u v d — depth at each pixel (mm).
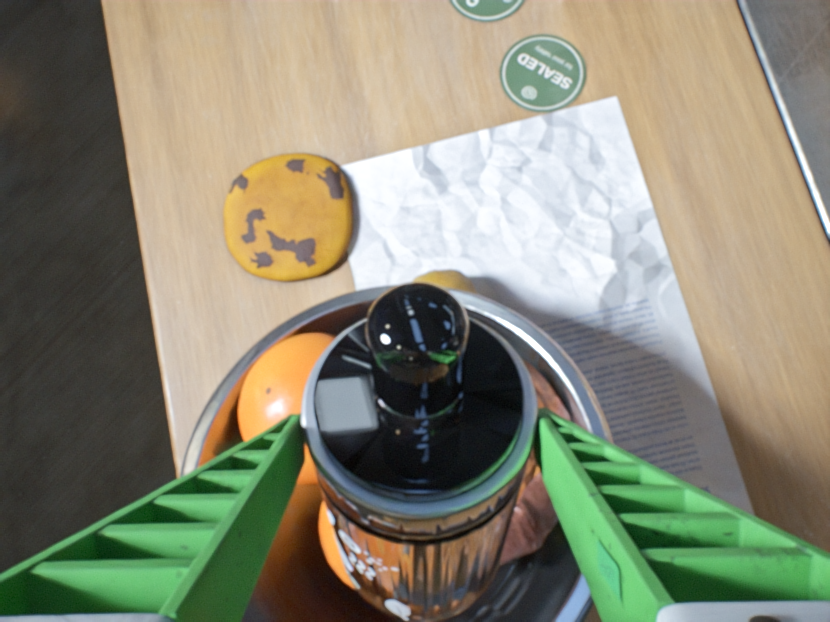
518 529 345
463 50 517
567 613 315
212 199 508
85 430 1341
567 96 503
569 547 364
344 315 417
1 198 1453
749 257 471
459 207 492
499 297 477
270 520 157
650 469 150
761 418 449
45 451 1339
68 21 1527
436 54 518
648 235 478
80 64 1503
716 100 495
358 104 515
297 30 531
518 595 380
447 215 492
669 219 480
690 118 493
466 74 513
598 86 504
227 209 496
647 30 509
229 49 532
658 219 481
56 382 1365
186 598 102
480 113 506
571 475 151
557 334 469
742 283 467
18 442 1346
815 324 458
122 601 113
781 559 111
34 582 113
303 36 530
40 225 1435
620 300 471
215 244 501
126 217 1424
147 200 512
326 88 520
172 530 126
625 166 489
